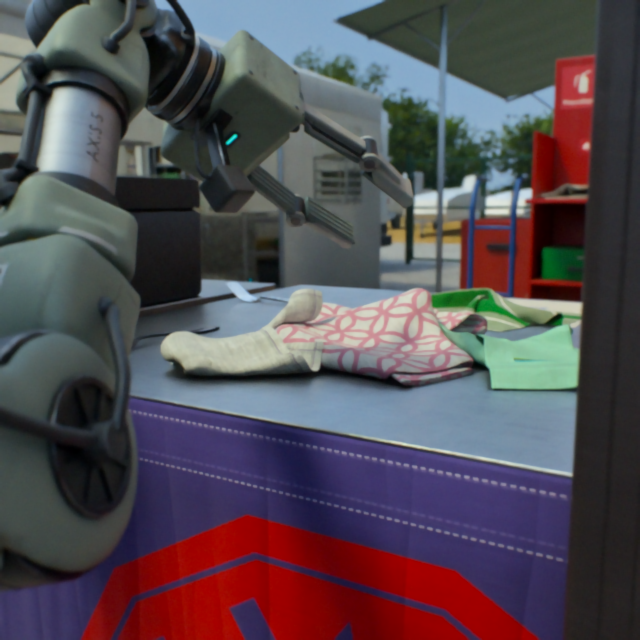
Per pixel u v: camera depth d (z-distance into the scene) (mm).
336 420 476
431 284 8587
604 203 258
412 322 683
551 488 379
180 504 524
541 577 389
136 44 416
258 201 8164
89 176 350
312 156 6026
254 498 486
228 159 462
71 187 331
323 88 6097
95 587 586
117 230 338
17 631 659
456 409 499
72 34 379
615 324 263
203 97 467
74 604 605
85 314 293
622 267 259
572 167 2875
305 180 5959
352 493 445
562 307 973
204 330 801
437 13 4957
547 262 2696
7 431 220
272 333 641
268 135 493
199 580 525
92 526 250
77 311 287
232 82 458
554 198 2487
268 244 7515
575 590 287
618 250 258
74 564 241
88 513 244
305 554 470
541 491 382
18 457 221
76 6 407
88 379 262
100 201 340
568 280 2668
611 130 254
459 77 6881
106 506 256
